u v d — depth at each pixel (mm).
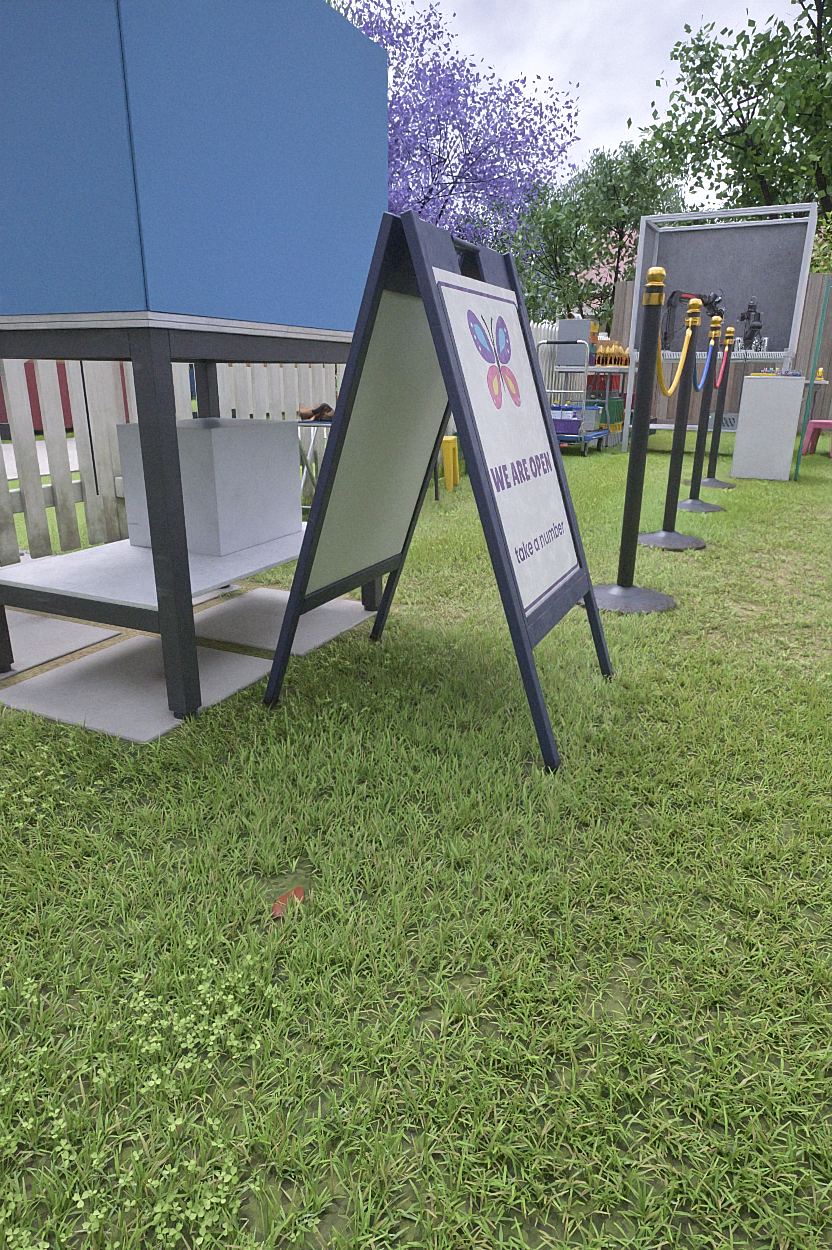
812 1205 620
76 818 1133
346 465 1364
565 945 902
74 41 1117
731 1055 736
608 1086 707
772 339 6274
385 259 1163
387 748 1335
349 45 1599
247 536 1854
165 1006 810
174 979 823
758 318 5622
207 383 2147
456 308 1232
